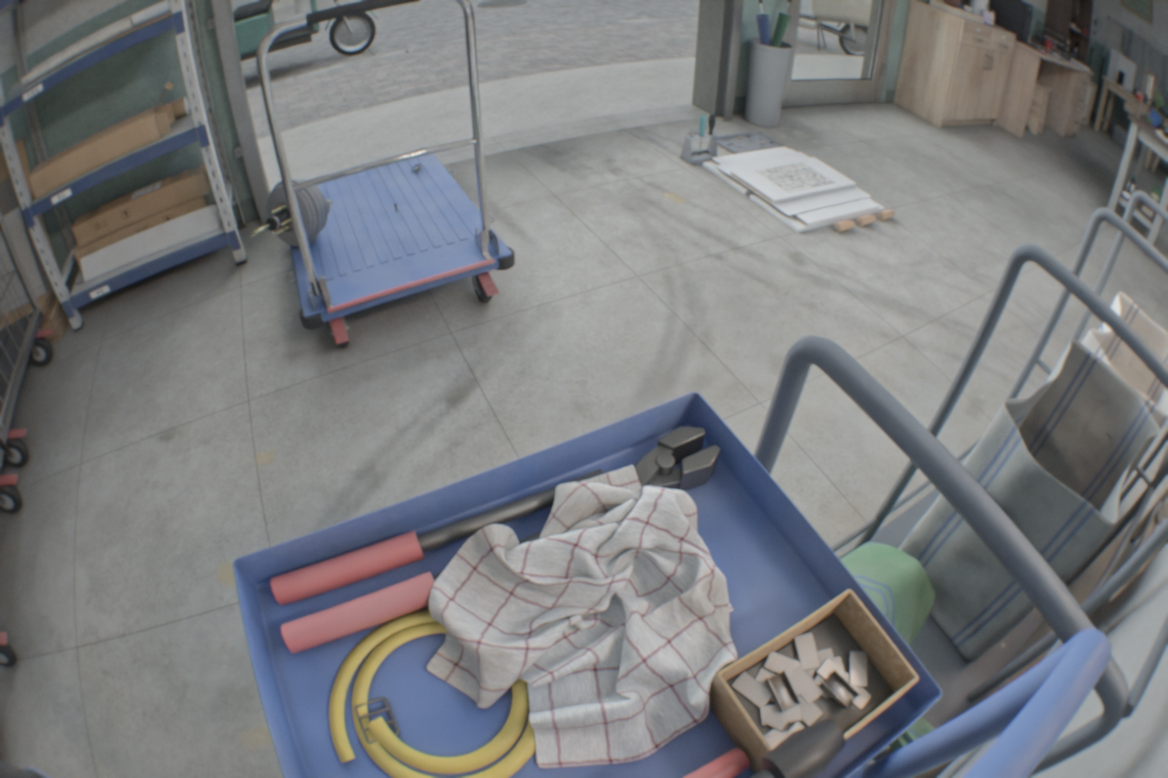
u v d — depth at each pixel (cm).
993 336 168.6
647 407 148.5
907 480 94.7
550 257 195.7
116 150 151.0
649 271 189.9
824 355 45.4
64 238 178.5
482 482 48.5
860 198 225.3
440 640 41.7
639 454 54.5
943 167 268.9
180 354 164.4
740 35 258.3
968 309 178.8
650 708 37.6
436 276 155.6
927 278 191.1
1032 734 13.0
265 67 108.1
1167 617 24.3
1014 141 327.0
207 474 132.0
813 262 195.4
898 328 170.6
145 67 159.4
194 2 153.4
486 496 49.9
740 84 288.2
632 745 35.3
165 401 149.8
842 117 309.5
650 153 256.3
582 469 53.3
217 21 158.6
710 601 42.5
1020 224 230.0
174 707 88.5
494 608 43.0
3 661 79.0
